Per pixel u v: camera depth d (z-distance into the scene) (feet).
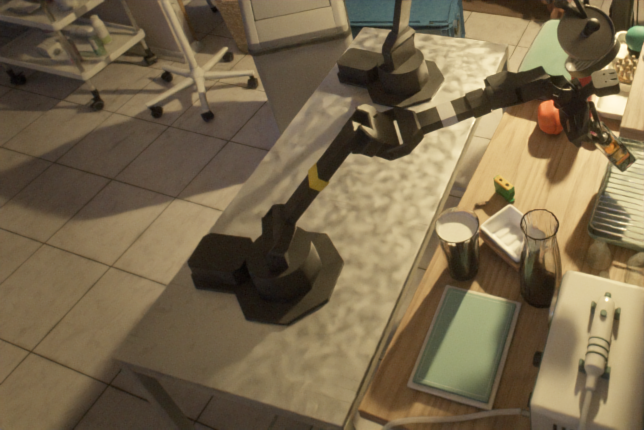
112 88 10.229
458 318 3.814
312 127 5.331
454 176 4.907
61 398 6.251
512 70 9.939
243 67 10.458
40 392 6.312
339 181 4.825
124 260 7.522
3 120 9.757
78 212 8.168
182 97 9.928
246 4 7.266
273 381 3.630
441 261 4.198
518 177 4.741
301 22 7.343
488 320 3.791
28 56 10.015
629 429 2.955
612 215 4.262
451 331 3.751
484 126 8.965
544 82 3.775
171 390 6.244
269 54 7.371
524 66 5.435
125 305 7.037
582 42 4.209
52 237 7.868
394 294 4.026
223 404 6.103
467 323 3.784
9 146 9.270
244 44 10.589
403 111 3.808
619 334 3.324
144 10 10.285
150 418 6.042
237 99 9.801
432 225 4.524
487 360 3.598
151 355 3.803
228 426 5.938
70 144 9.220
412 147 3.654
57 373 6.458
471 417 3.405
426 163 4.916
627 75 5.388
